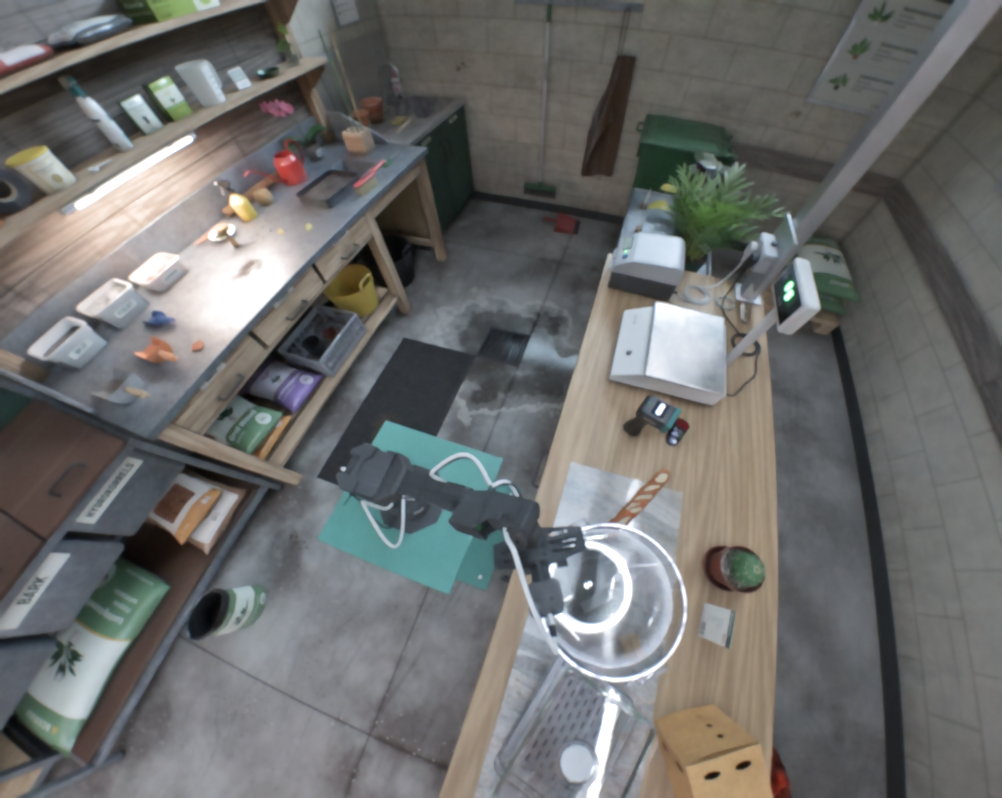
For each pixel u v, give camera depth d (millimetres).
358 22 1898
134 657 1206
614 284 1205
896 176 1938
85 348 1078
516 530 427
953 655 1067
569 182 2749
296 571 1533
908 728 1108
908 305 1723
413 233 2610
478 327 2319
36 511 843
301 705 1261
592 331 1127
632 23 1742
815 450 1857
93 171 952
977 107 1464
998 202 1314
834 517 1660
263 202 1574
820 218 886
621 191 2683
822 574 1520
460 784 559
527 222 2961
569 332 2299
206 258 1393
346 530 928
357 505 965
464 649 1386
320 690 1292
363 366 2151
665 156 1899
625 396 999
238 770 1134
